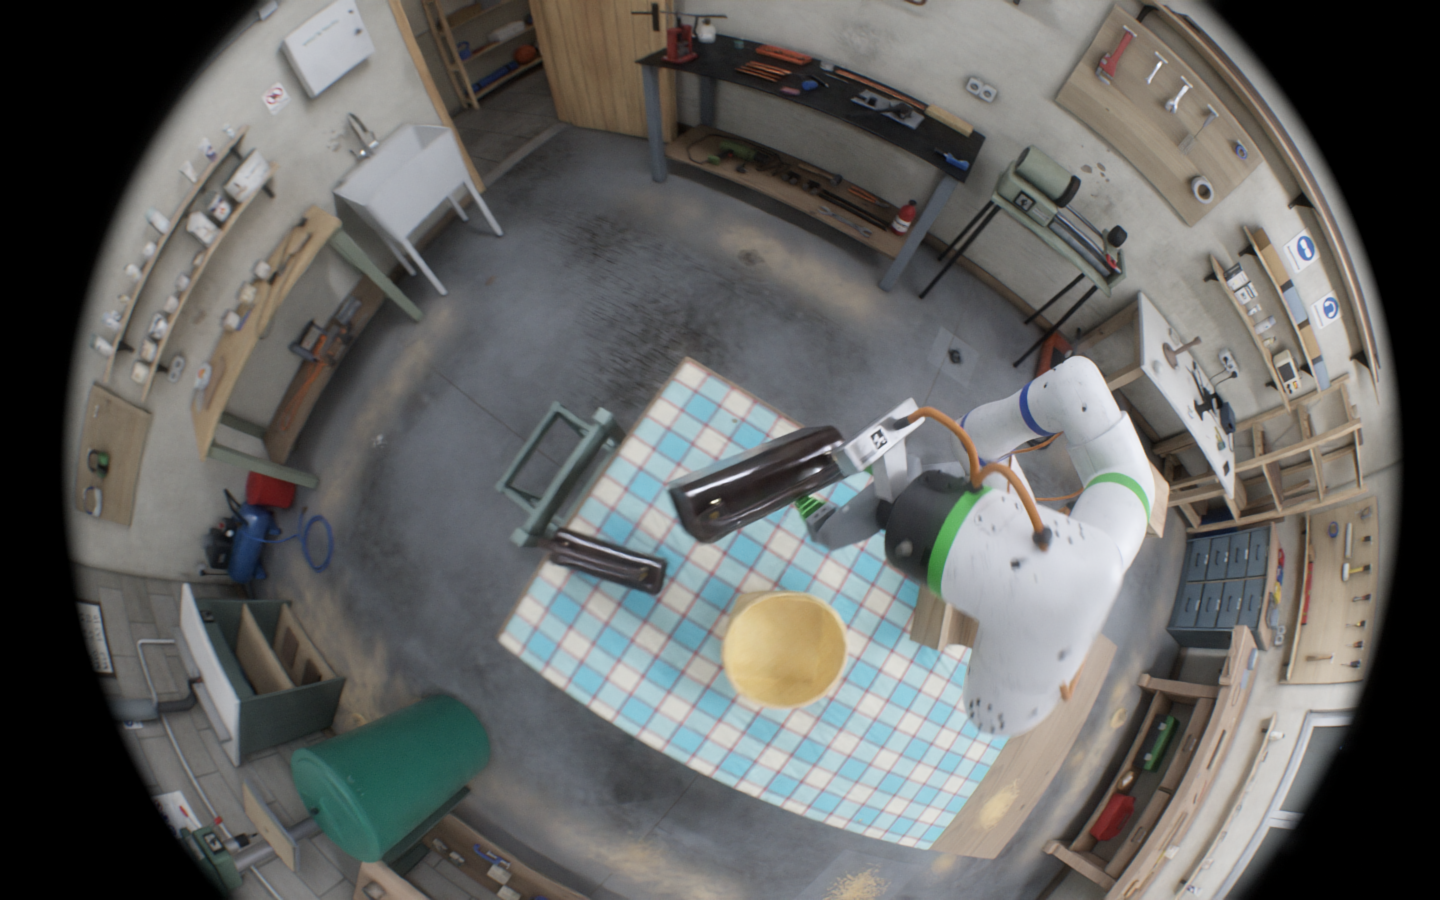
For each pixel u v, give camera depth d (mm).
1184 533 1865
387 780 745
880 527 378
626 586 737
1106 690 1602
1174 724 1187
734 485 475
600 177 2128
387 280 1479
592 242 2000
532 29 2145
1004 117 1133
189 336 616
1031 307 2016
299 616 1425
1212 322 1041
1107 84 584
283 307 1201
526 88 2455
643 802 1421
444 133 1209
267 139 491
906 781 757
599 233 2016
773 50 1342
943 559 280
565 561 732
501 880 1027
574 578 829
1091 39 465
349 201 1102
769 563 860
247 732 606
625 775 1450
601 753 1467
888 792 749
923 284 2063
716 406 927
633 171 2148
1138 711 1561
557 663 785
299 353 1292
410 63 901
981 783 754
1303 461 735
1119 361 1800
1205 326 1100
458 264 1945
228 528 1088
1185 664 1535
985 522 262
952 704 805
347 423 1699
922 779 758
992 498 275
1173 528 1864
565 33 1403
